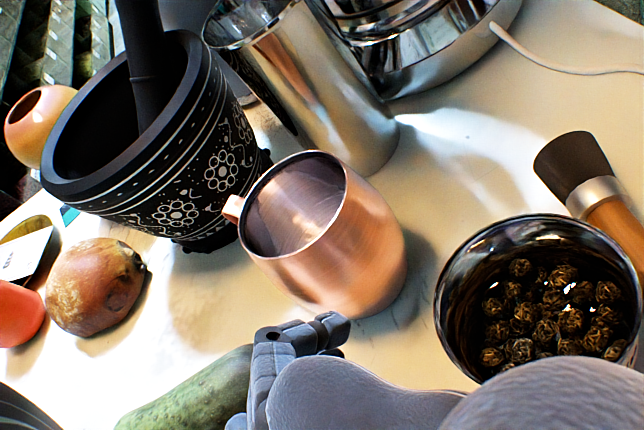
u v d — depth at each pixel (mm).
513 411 54
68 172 458
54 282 499
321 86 377
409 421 161
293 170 357
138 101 452
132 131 520
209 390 349
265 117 584
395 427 162
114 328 516
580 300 287
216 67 427
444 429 57
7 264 659
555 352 301
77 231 657
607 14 419
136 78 443
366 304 342
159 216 431
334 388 172
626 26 403
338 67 379
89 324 503
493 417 54
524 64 434
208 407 346
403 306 368
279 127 560
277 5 410
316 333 241
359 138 420
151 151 379
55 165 446
